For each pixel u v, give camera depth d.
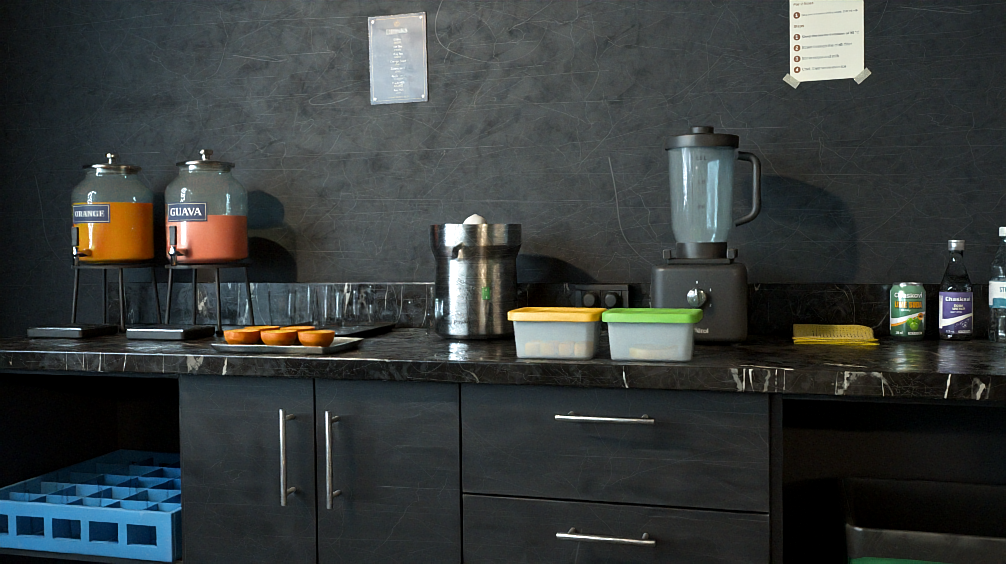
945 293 1.950
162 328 2.163
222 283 2.497
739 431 1.629
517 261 2.302
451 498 1.777
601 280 2.248
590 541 1.666
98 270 2.628
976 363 1.612
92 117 2.611
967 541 1.604
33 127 2.664
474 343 1.997
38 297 2.685
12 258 2.703
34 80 2.656
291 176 2.456
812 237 2.115
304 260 2.457
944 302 1.952
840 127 2.089
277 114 2.459
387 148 2.380
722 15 2.147
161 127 2.554
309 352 1.833
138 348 1.978
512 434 1.739
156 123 2.557
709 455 1.644
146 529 2.058
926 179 2.047
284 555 1.878
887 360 1.660
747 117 2.142
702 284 1.898
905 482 1.967
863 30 2.067
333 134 2.419
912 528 1.962
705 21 2.157
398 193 2.378
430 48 2.338
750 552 1.633
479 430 1.756
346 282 2.405
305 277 2.458
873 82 2.067
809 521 2.123
